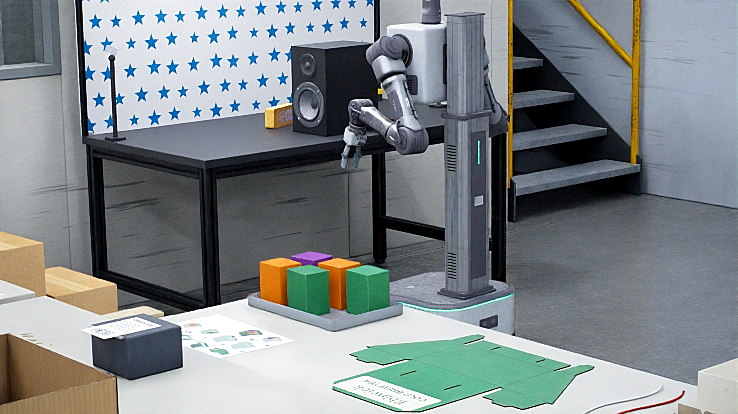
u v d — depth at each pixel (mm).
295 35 6863
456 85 5528
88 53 6189
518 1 9407
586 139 9051
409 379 2949
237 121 6552
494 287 5795
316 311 3393
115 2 6238
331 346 3180
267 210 7075
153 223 6678
